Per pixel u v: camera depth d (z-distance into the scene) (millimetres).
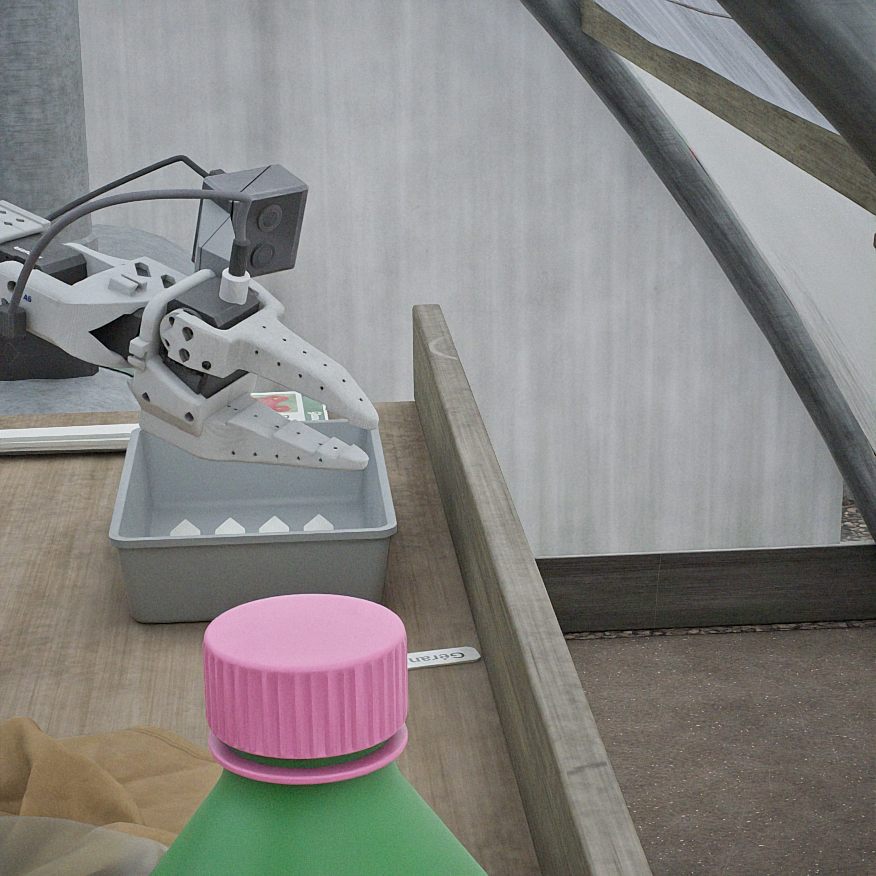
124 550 1028
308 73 2989
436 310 1412
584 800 699
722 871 2527
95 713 943
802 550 3264
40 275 832
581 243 3098
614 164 3068
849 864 2539
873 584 3291
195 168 906
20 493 1259
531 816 812
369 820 378
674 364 3164
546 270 3106
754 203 2704
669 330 3148
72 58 1976
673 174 3022
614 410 3178
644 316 3138
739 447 3211
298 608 392
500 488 1030
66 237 2005
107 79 2969
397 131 3025
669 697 3033
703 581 3266
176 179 3019
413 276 3089
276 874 372
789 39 977
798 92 1541
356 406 794
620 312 3133
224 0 2951
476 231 3079
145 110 2986
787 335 3105
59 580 1112
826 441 3181
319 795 375
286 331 810
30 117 1957
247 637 378
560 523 3225
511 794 858
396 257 3079
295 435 818
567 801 703
